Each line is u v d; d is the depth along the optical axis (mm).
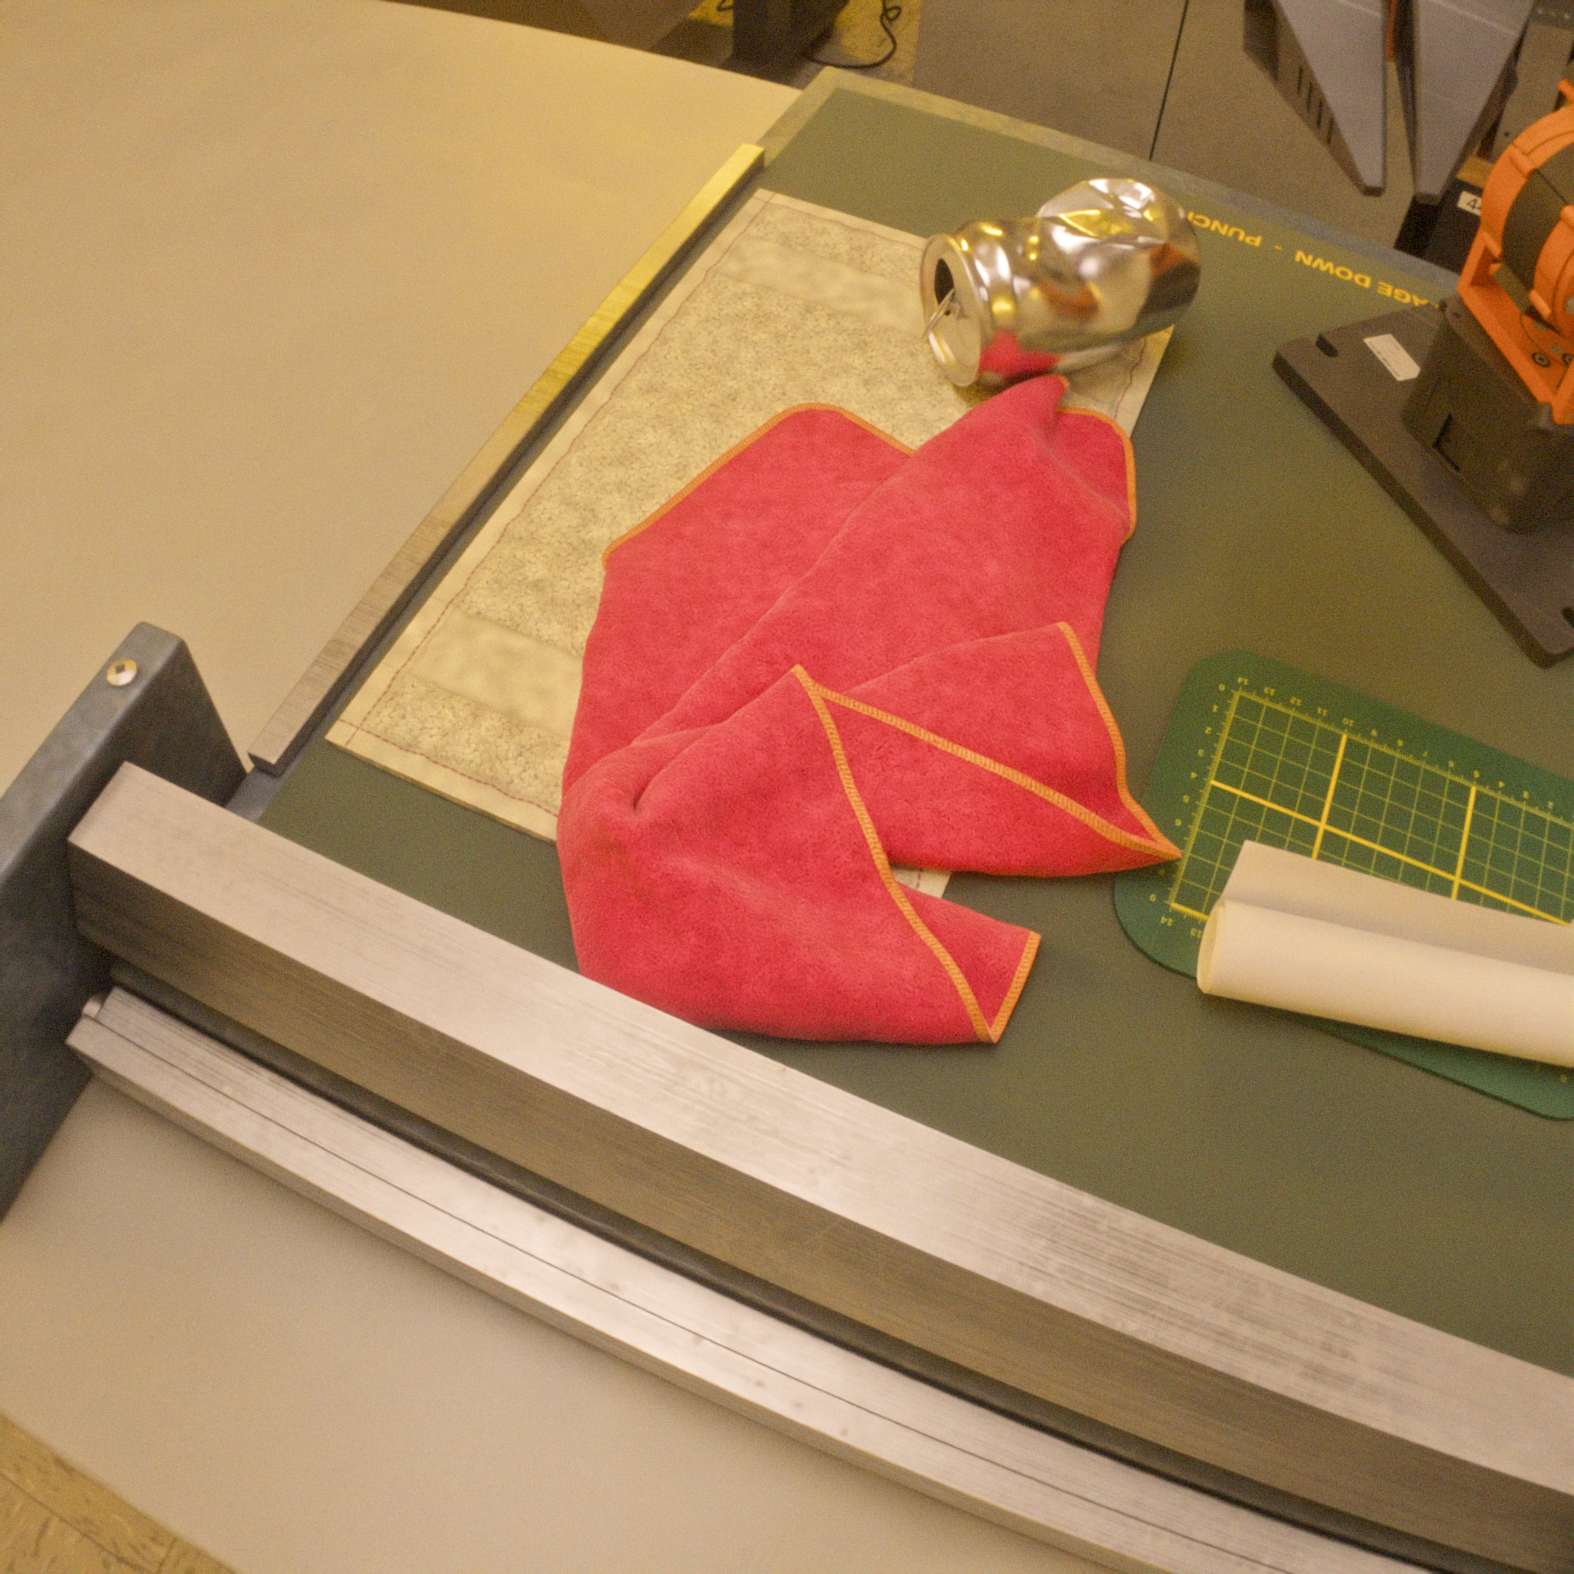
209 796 455
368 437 594
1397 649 520
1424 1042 434
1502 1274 397
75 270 653
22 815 377
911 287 605
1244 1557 349
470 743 472
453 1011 366
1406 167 1813
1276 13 265
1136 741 491
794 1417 366
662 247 607
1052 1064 428
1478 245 511
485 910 445
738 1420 400
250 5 800
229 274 651
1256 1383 325
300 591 549
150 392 606
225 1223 419
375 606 496
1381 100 231
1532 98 1688
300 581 551
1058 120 1998
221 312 636
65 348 622
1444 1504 325
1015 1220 345
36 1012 400
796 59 2366
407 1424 392
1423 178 230
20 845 372
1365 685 510
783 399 563
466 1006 367
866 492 532
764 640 480
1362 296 633
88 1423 382
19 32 797
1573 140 440
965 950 435
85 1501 1138
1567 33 1585
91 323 631
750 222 624
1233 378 593
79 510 567
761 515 527
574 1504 384
